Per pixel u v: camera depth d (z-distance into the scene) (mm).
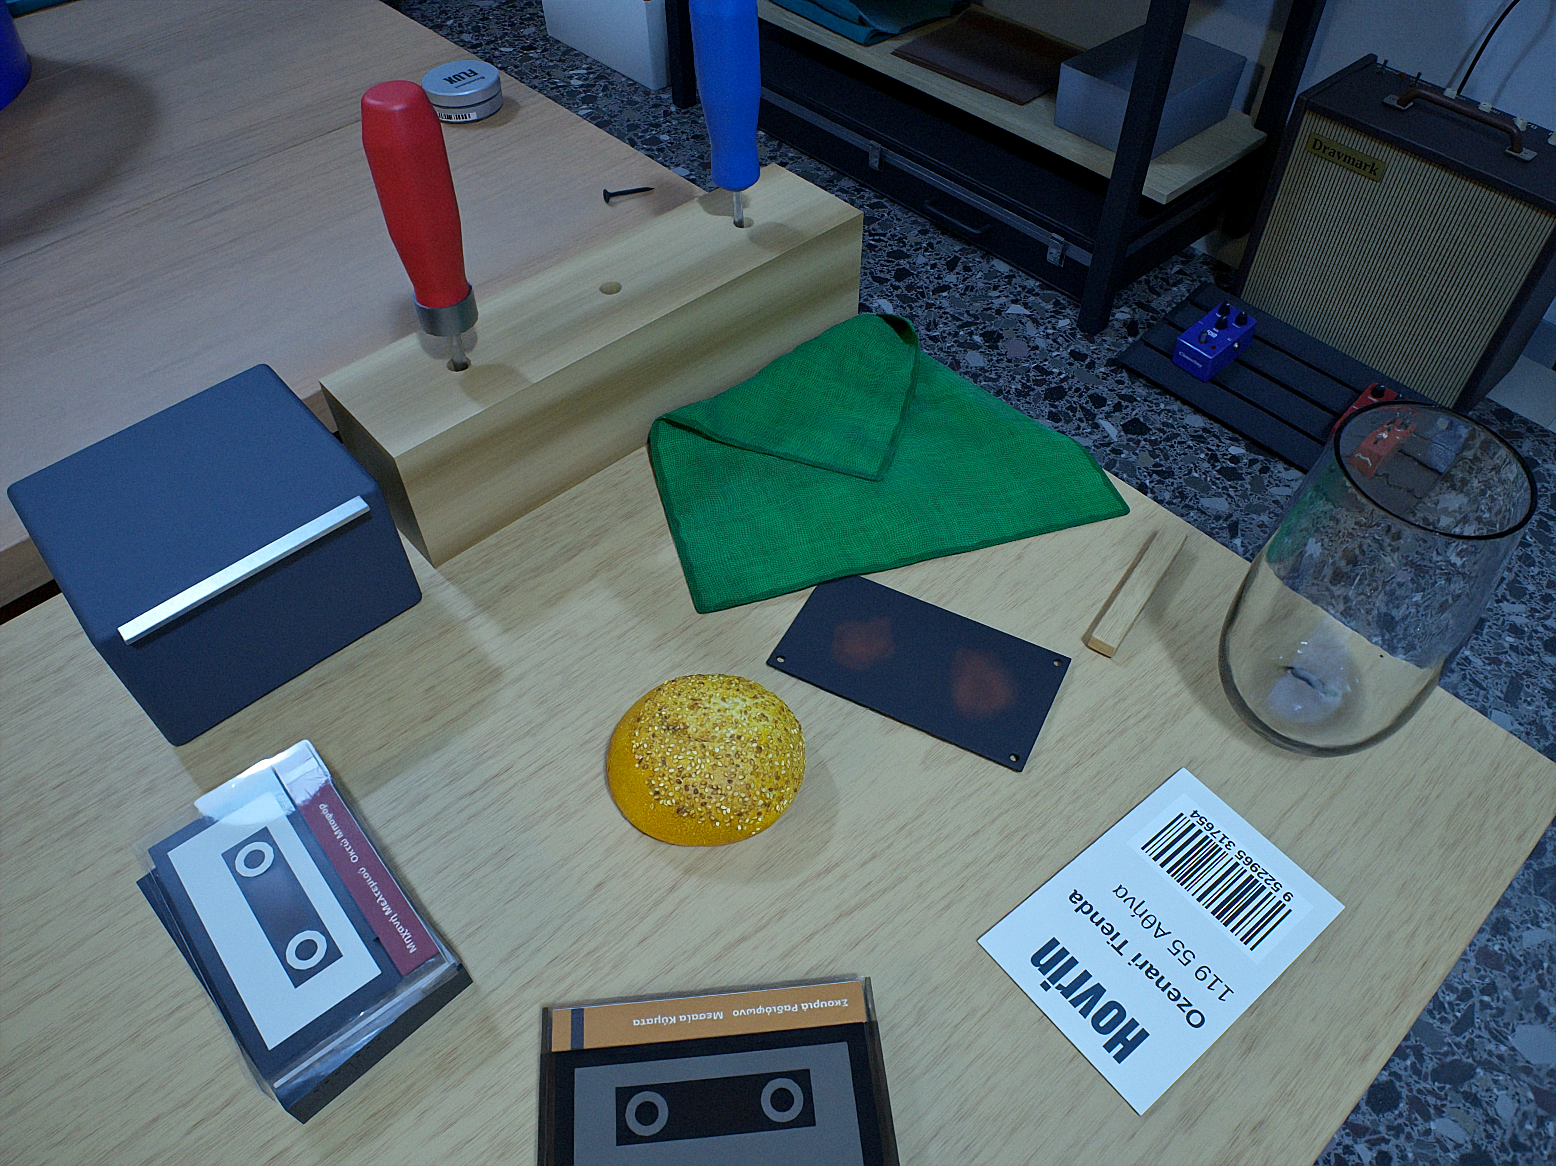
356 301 608
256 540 416
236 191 689
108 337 591
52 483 438
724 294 533
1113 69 1921
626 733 415
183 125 750
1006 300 1907
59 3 905
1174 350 1724
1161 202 1757
